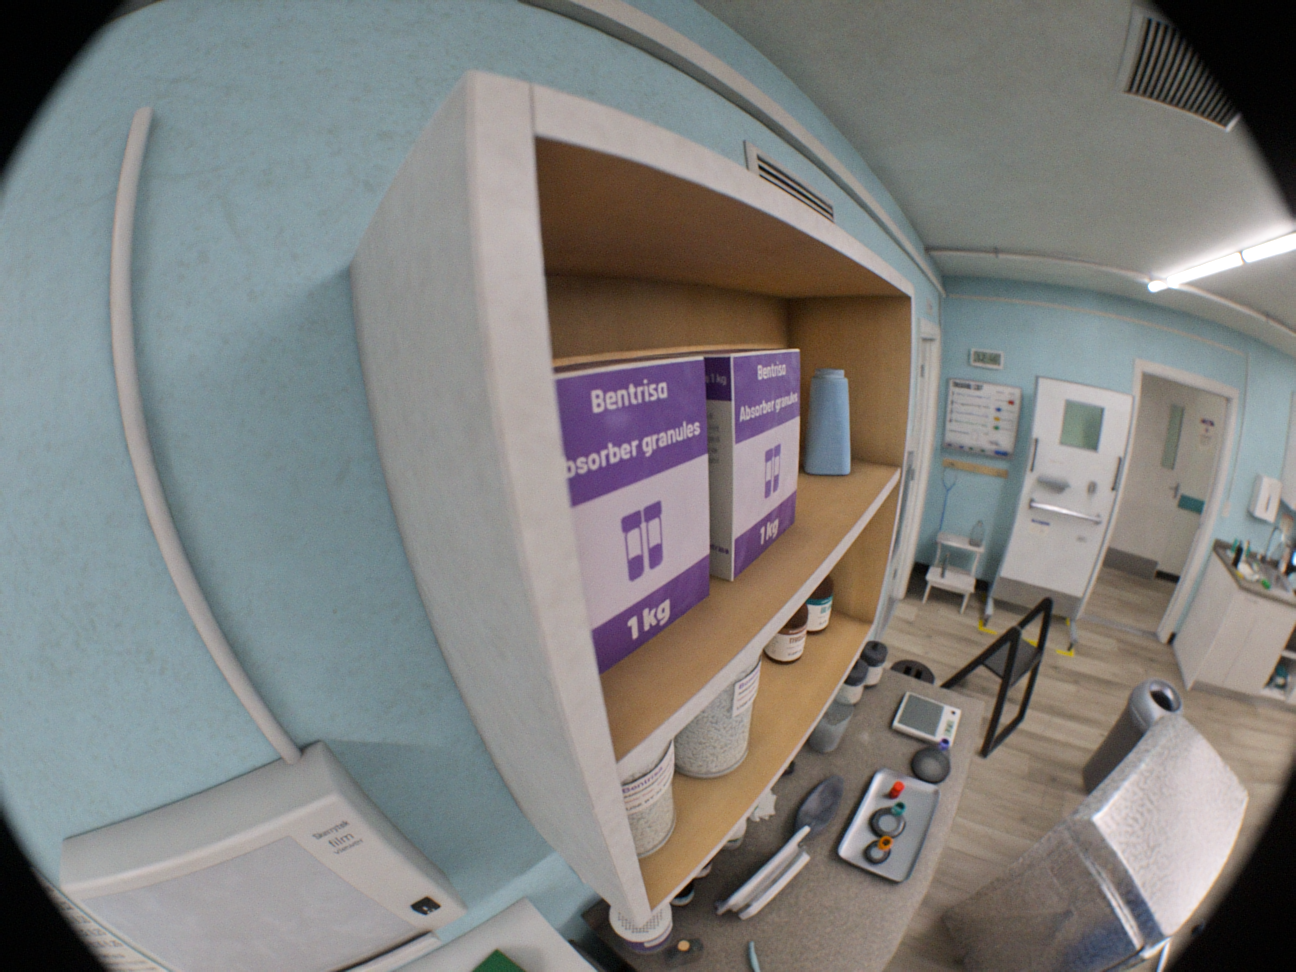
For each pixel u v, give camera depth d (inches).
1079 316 65.74
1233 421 30.15
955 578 103.60
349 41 5.14
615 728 7.61
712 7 12.99
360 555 9.79
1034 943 13.15
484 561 5.34
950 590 113.17
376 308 6.40
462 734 13.02
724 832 13.56
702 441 10.01
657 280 14.74
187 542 6.23
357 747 10.09
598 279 13.17
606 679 8.97
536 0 7.80
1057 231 35.13
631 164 4.36
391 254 5.10
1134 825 11.54
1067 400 69.12
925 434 96.42
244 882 4.79
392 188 4.57
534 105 3.14
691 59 12.56
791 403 13.40
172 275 4.70
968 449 101.66
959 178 30.88
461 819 13.39
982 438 98.60
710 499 11.92
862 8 10.58
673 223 7.25
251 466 7.33
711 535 12.32
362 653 10.10
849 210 30.06
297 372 7.76
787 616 11.22
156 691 5.34
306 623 8.81
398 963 7.85
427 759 12.04
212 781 6.27
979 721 35.75
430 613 10.75
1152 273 30.17
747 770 16.39
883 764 34.88
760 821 31.96
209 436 6.40
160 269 4.39
